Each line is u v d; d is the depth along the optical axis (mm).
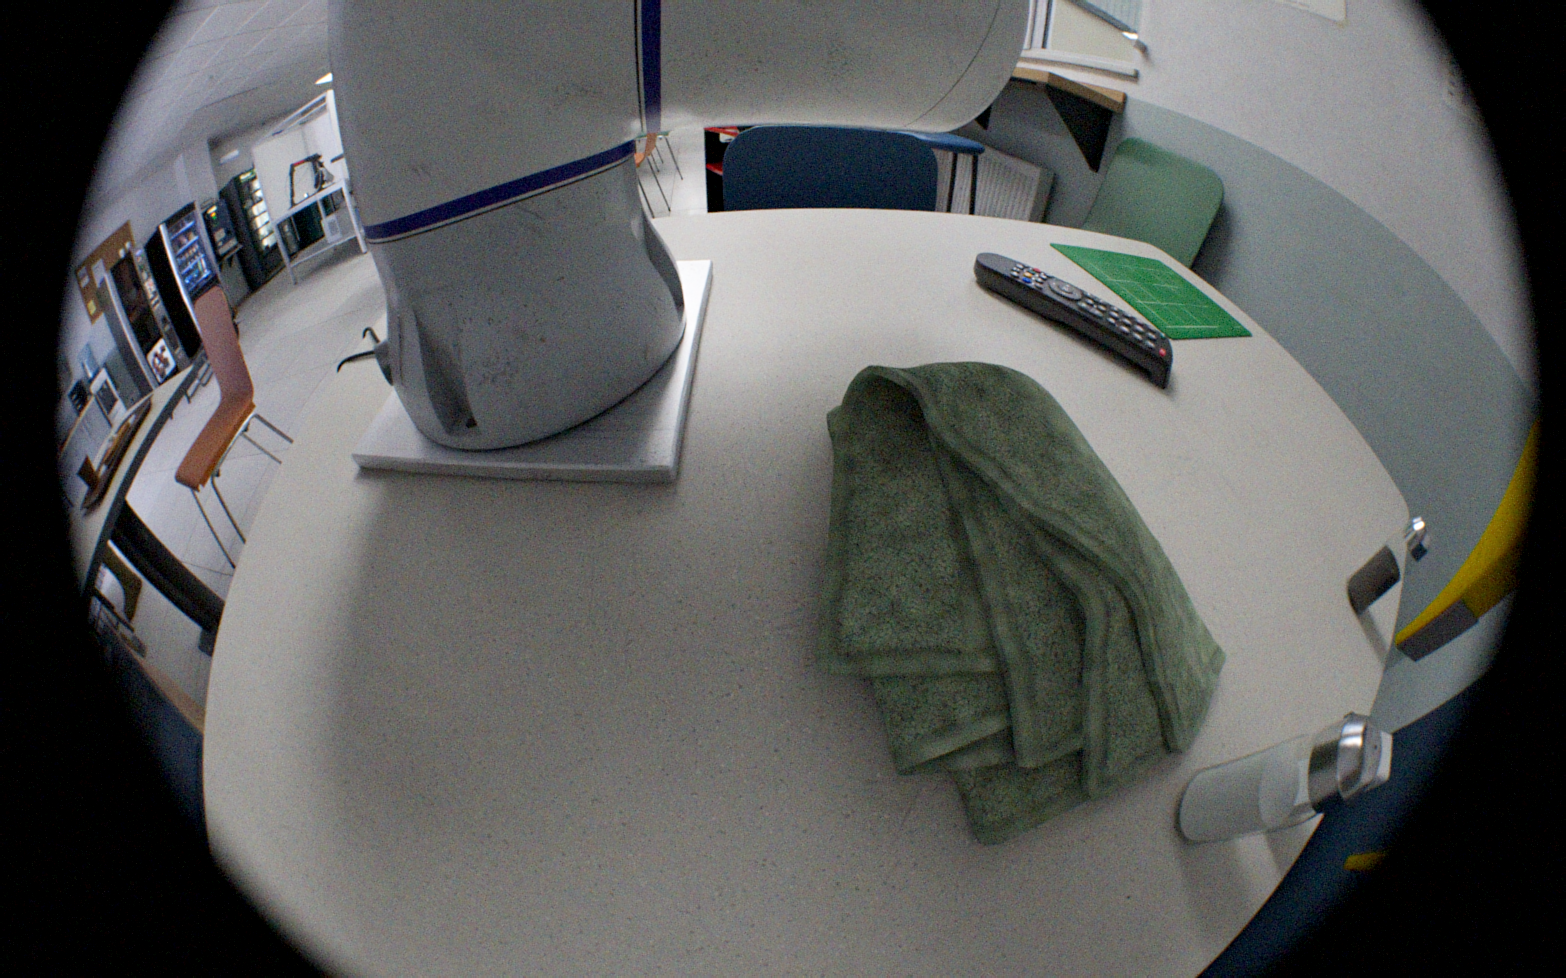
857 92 160
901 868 76
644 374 212
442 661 109
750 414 221
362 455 161
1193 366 295
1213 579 143
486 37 84
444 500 164
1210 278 753
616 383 196
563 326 168
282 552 112
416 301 136
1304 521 159
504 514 164
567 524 165
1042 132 1229
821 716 117
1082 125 944
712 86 142
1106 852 65
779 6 112
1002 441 169
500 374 156
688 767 101
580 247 166
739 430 212
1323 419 255
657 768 99
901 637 122
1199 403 253
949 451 171
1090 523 131
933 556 143
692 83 138
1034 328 308
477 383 154
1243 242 623
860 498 163
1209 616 129
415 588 128
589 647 128
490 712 101
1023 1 120
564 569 149
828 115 181
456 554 145
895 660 116
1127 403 246
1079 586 114
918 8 120
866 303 314
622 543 161
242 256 2244
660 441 188
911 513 156
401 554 137
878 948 53
